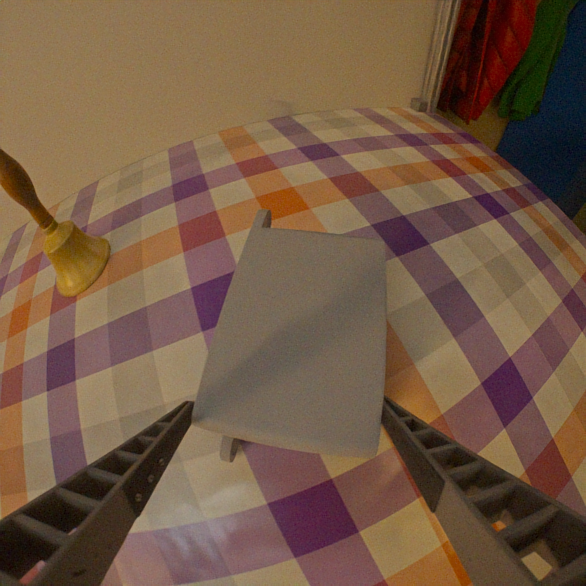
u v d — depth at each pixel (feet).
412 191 0.915
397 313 0.650
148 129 1.052
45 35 0.453
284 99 1.224
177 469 0.465
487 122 3.059
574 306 0.624
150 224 0.864
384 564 0.339
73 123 0.806
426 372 0.566
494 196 0.933
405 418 0.281
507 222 0.842
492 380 0.535
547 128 2.441
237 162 1.043
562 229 0.844
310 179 0.950
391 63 1.167
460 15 1.151
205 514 0.413
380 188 0.919
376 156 1.052
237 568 0.347
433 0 0.806
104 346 0.620
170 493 0.434
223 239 0.799
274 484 0.455
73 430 0.488
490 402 0.507
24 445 0.441
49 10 0.397
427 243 0.772
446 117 2.833
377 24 0.925
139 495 0.167
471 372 0.554
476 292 0.673
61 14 0.429
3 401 0.502
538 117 2.490
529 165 3.102
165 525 0.390
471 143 1.232
